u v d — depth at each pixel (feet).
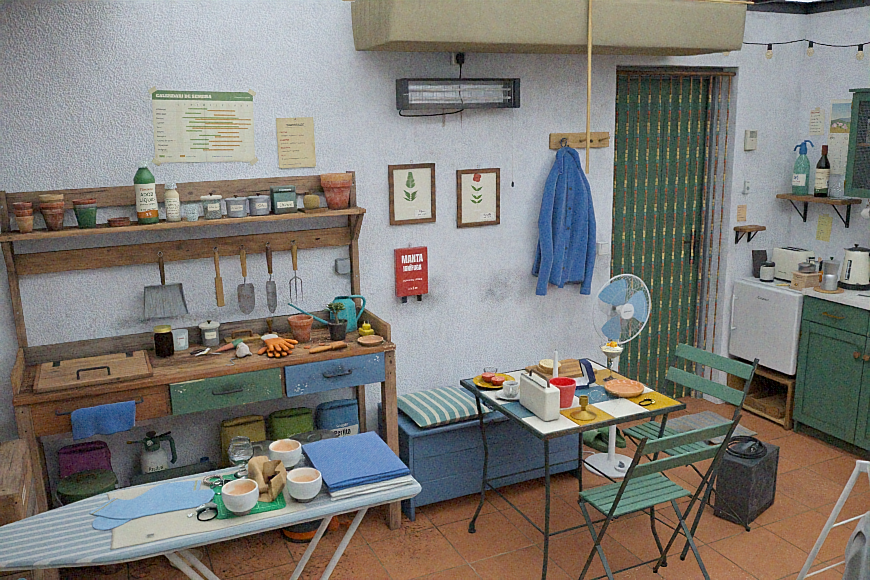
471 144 12.357
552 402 9.149
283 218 10.718
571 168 12.787
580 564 10.332
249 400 9.965
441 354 12.924
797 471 12.801
